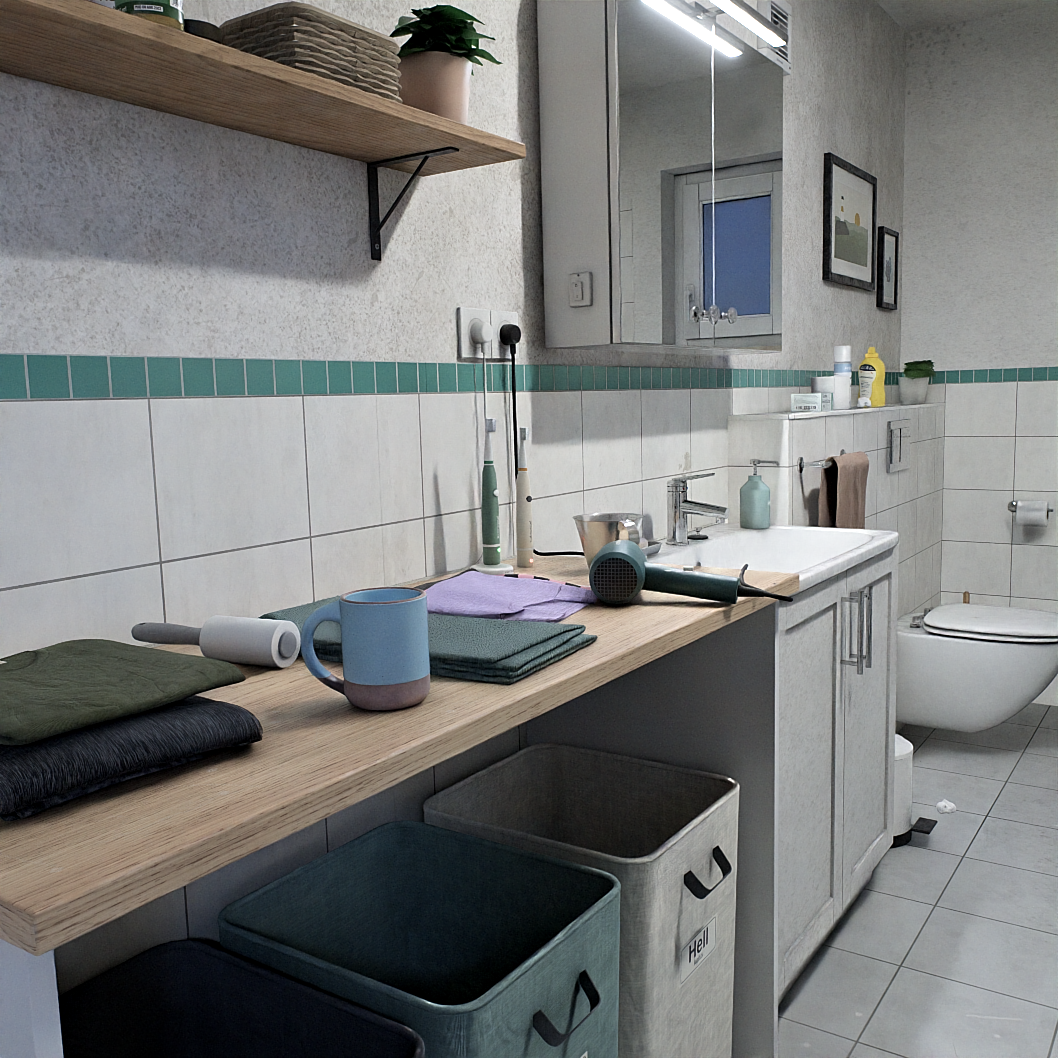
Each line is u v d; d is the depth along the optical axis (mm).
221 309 1336
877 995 2048
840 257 3322
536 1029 1167
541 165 1902
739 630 1688
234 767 832
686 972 1527
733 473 2673
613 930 1315
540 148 1900
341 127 1337
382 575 1604
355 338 1540
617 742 1846
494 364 1818
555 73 1863
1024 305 3758
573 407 2041
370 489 1572
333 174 1487
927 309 3945
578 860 1441
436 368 1687
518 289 1880
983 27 3723
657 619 1338
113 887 642
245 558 1378
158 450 1259
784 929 1882
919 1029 1936
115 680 870
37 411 1129
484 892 1482
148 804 759
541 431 1952
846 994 2054
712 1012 1627
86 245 1176
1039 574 3831
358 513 1553
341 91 1218
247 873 1409
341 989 1149
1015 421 3814
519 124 1857
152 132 1239
